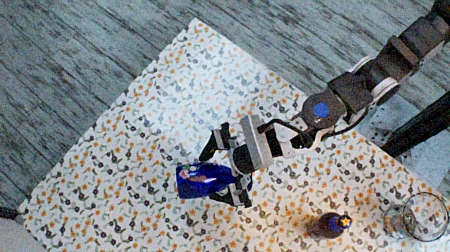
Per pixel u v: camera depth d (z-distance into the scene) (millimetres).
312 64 1961
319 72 1948
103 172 978
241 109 1037
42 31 1996
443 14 677
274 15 2047
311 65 1959
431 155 1335
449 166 1323
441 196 973
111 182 970
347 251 928
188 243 928
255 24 2027
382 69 715
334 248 930
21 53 1954
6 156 1782
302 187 976
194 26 1113
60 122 1841
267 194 969
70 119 1846
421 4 2098
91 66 1936
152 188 968
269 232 940
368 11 2071
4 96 1877
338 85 699
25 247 819
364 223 950
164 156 994
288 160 997
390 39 708
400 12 2076
